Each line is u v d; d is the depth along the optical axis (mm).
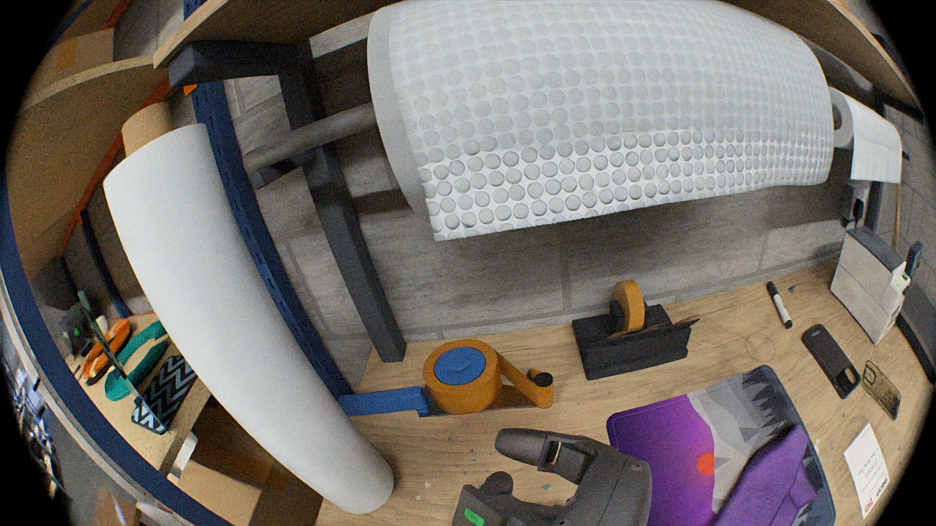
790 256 458
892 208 291
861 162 159
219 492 386
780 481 171
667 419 336
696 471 257
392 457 382
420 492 330
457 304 548
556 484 310
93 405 110
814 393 241
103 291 651
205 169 142
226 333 159
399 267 517
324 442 228
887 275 168
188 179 128
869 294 228
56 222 307
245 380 172
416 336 590
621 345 409
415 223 477
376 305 490
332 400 258
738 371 351
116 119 260
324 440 228
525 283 521
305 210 471
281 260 521
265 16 174
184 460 618
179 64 140
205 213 143
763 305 435
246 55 209
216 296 152
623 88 216
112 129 277
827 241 424
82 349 449
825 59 209
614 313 453
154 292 124
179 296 133
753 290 478
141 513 434
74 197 335
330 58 350
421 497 324
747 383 324
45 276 439
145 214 107
